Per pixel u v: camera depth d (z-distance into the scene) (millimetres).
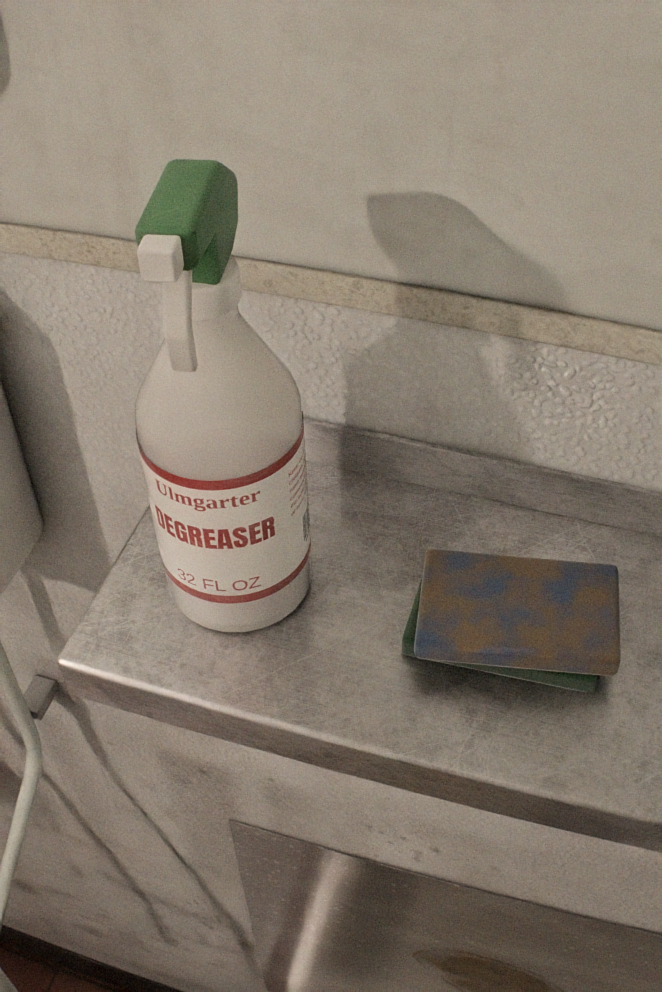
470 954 1219
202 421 529
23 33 572
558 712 592
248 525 571
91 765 1183
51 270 690
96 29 558
